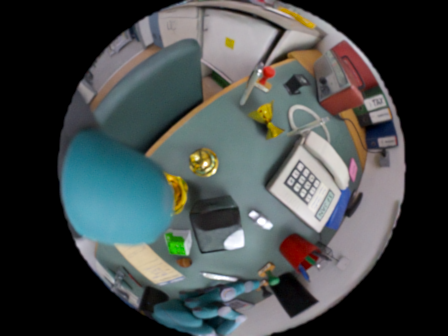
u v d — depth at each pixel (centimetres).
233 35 33.7
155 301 12.0
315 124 15.4
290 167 23.8
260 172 25.5
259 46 33.5
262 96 26.0
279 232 26.4
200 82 20.7
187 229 22.6
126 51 68.4
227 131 24.4
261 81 23.2
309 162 24.1
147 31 42.5
